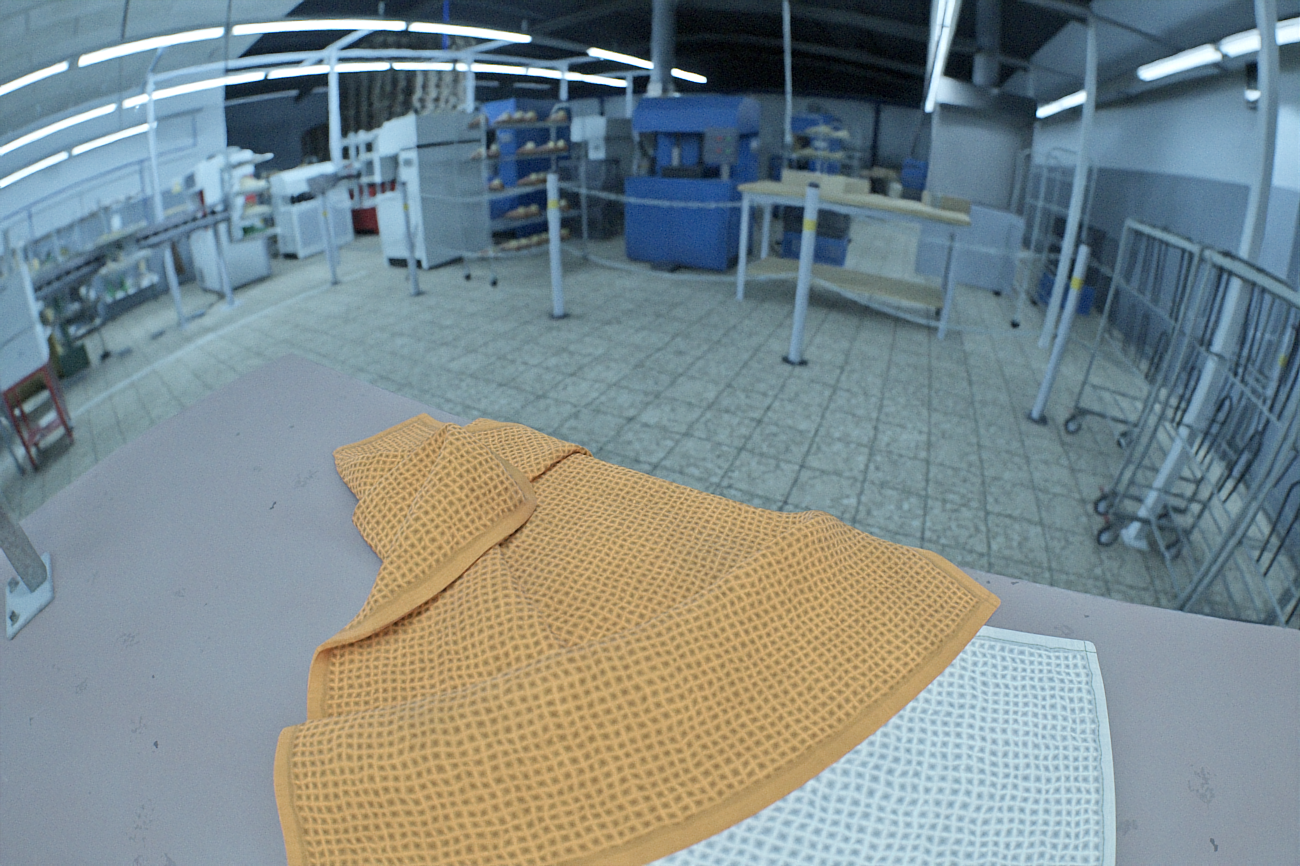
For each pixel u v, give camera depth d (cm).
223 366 265.9
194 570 22.1
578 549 28.0
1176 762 12.9
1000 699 18.9
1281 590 103.6
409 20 391.5
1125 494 138.4
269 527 27.1
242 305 400.3
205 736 13.3
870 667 21.2
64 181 272.0
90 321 388.5
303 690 17.7
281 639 19.9
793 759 17.3
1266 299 153.1
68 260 217.9
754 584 24.5
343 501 30.5
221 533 25.6
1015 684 19.5
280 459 33.9
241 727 14.7
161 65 315.7
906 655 21.7
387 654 20.5
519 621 21.8
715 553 28.2
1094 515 162.9
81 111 182.1
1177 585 91.1
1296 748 8.8
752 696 20.0
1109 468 191.3
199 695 15.1
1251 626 18.1
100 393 225.3
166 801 9.2
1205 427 213.9
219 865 8.2
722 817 15.0
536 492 32.7
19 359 112.6
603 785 16.0
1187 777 11.8
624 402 234.2
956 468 193.5
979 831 13.3
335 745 14.5
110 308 421.6
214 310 395.2
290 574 24.0
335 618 22.0
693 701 19.2
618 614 24.1
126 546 21.7
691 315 340.9
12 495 106.1
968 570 27.1
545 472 34.6
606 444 203.8
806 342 305.9
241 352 287.3
